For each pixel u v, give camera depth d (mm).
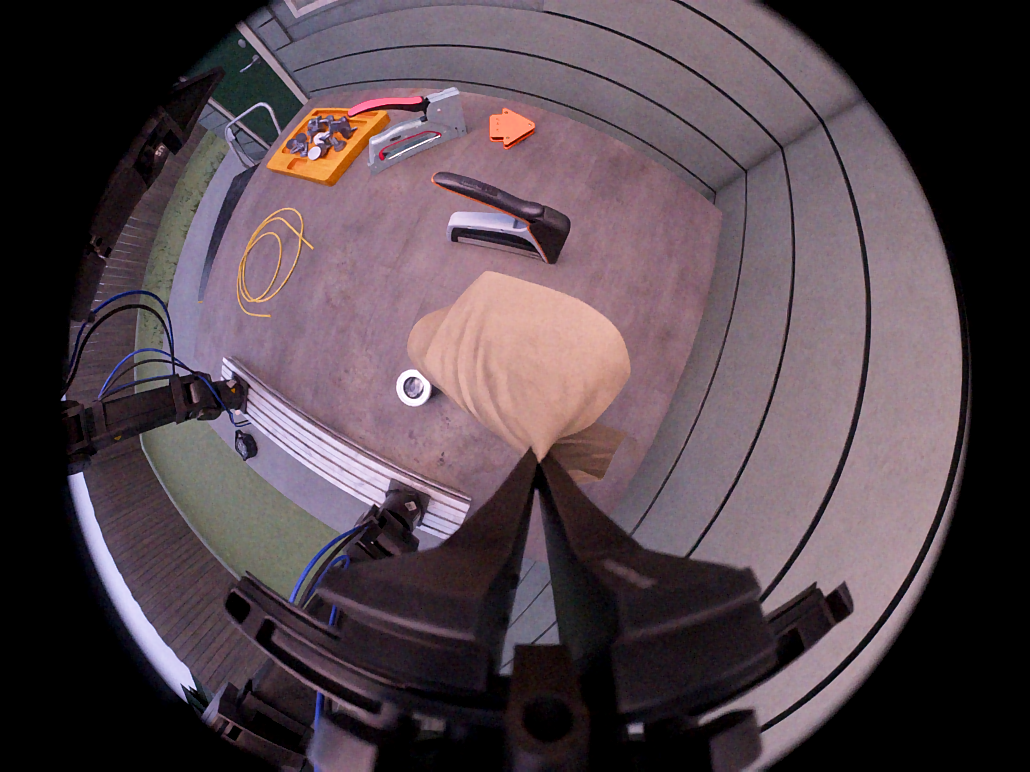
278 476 1286
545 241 269
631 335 358
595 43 215
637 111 406
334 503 1326
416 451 368
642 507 513
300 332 332
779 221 283
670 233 336
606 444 189
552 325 103
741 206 415
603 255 340
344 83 385
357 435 361
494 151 305
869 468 82
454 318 148
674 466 486
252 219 282
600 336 96
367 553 190
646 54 195
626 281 346
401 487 337
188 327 1043
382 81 422
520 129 286
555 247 278
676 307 355
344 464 335
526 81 420
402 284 333
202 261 966
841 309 155
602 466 137
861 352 120
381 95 258
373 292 332
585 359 94
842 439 136
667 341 362
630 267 343
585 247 337
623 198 326
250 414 320
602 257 340
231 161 788
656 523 443
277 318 324
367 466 343
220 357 321
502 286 130
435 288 337
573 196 324
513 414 101
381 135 228
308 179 278
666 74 230
